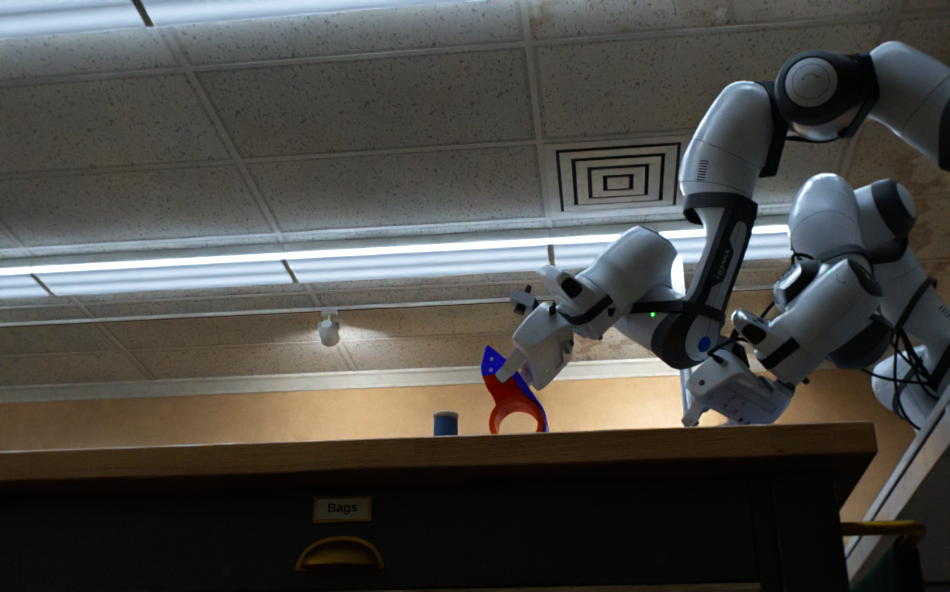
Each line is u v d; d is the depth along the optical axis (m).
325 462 1.304
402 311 5.918
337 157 4.606
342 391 6.687
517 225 5.100
